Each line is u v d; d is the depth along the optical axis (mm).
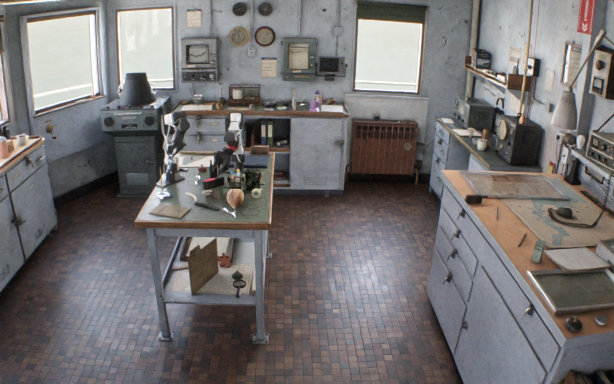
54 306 3146
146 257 3861
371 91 5130
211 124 4714
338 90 5119
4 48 3657
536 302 1754
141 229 4304
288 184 5040
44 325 2938
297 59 4861
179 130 2616
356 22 4822
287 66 4823
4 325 2876
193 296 2910
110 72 4906
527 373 1808
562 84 3251
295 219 4606
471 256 2568
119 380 2565
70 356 2697
